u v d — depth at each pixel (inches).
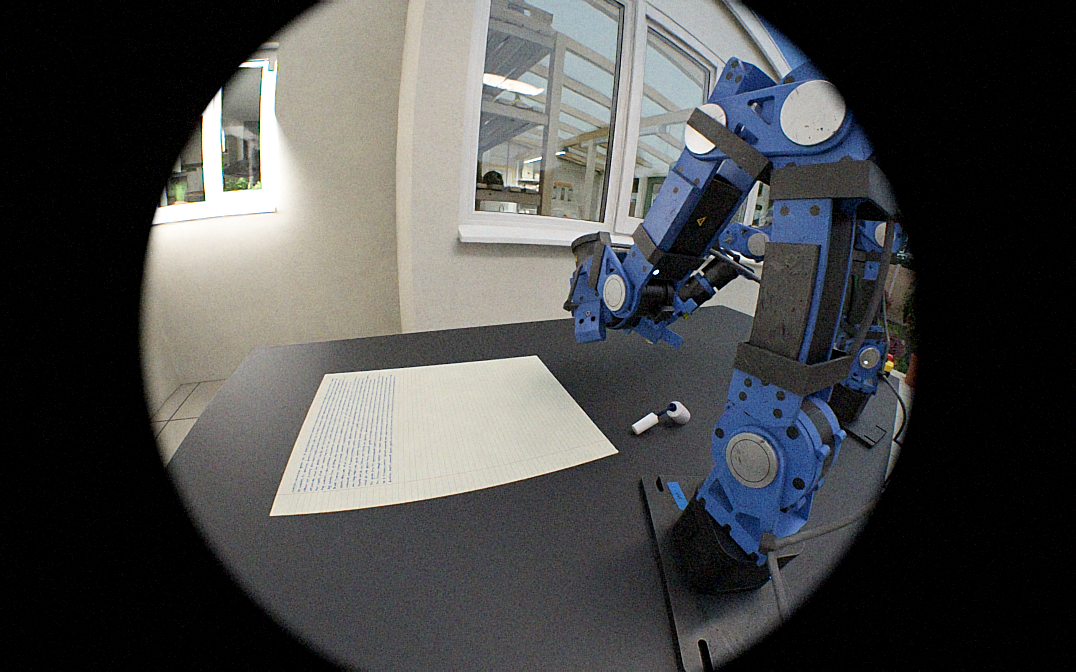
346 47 45.51
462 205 33.19
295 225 55.88
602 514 11.00
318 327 66.46
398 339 25.13
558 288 42.89
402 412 16.05
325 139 52.10
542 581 8.28
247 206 50.24
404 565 8.22
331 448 12.60
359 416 15.16
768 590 6.93
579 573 8.59
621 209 43.28
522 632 6.66
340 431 13.80
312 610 6.04
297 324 63.57
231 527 7.53
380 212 64.17
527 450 14.35
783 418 5.89
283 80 42.52
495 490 11.86
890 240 4.82
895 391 13.04
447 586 7.79
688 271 11.53
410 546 8.93
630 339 29.78
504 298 39.42
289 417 13.98
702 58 39.80
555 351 25.67
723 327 36.89
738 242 18.09
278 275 57.64
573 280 15.54
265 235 53.21
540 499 11.61
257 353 19.76
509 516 10.70
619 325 16.91
